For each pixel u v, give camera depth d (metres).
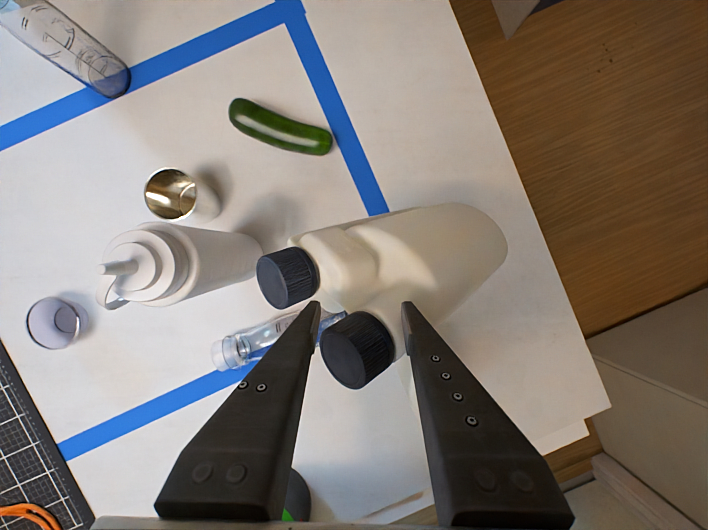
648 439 1.057
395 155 0.482
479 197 0.488
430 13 0.471
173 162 0.475
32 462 0.494
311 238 0.181
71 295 0.483
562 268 1.310
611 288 1.319
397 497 0.514
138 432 0.498
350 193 0.484
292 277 0.162
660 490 1.108
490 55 1.252
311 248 0.177
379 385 0.502
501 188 0.488
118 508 0.505
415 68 0.475
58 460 0.494
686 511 1.026
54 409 0.493
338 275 0.169
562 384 0.509
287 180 0.480
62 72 0.464
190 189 0.477
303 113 0.475
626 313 1.327
